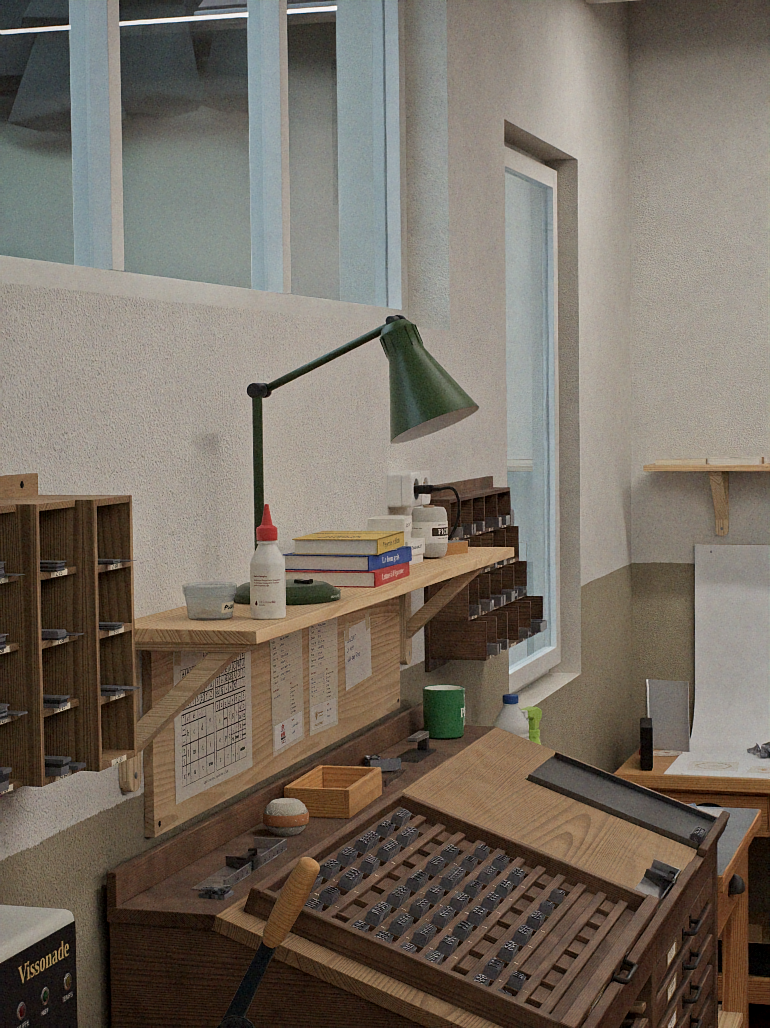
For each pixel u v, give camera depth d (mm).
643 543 6269
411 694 3931
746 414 6153
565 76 5295
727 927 4408
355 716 3539
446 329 4195
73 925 1418
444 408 2717
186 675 2585
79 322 2503
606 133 5850
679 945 3372
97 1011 2563
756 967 5712
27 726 2163
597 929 2911
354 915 2650
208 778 2878
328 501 3438
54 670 2256
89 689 2245
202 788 2856
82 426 2513
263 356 3130
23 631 2157
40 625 2157
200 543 2887
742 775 5602
